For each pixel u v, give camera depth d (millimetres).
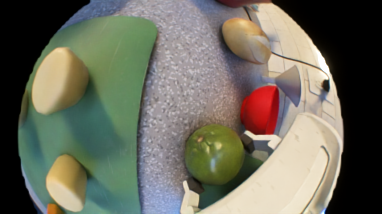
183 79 90
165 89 85
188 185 102
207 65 96
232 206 53
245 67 132
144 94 78
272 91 92
